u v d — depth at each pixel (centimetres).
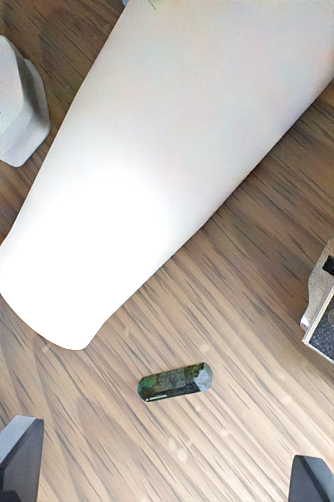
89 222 22.8
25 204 24.8
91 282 23.8
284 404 24.8
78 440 28.0
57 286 23.7
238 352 26.0
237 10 20.5
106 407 27.8
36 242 23.7
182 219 23.5
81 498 27.3
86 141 22.6
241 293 26.5
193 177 22.5
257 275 26.4
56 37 33.4
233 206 27.4
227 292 26.7
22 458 13.2
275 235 26.4
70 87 32.3
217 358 26.3
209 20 20.7
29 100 30.4
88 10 32.9
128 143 21.9
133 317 28.2
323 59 22.0
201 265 27.4
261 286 26.2
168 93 21.3
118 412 27.5
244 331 26.1
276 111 22.4
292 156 26.9
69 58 32.7
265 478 24.5
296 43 21.1
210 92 21.2
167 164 22.0
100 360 28.4
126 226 22.8
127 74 21.9
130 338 28.0
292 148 27.0
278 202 26.7
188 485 25.6
